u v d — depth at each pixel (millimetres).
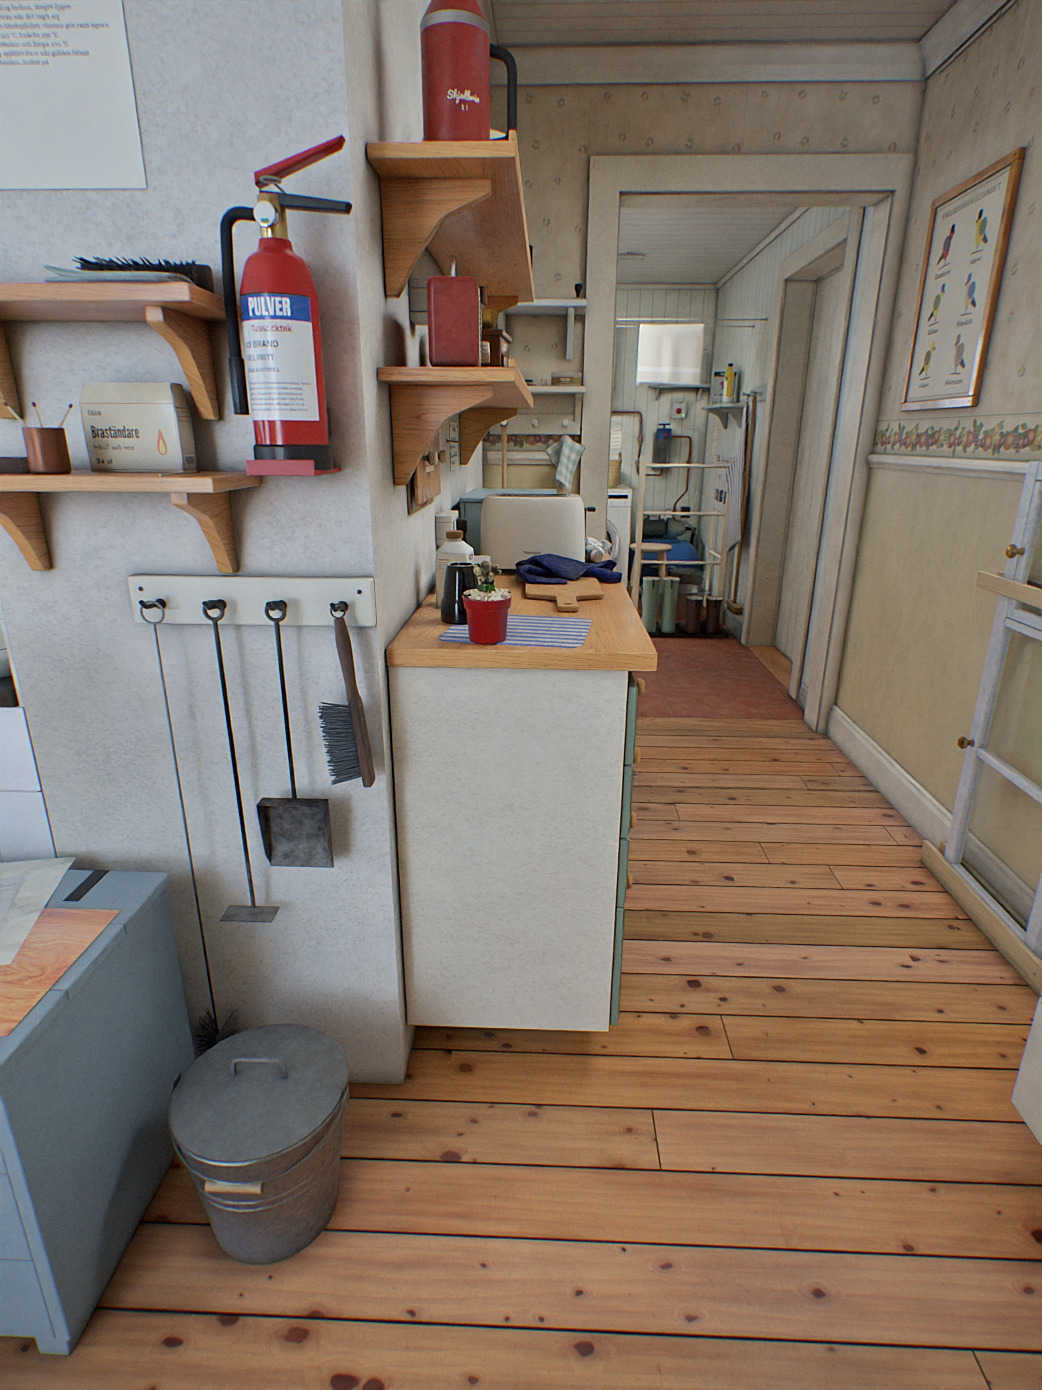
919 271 2535
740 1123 1404
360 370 1064
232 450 1106
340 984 1411
